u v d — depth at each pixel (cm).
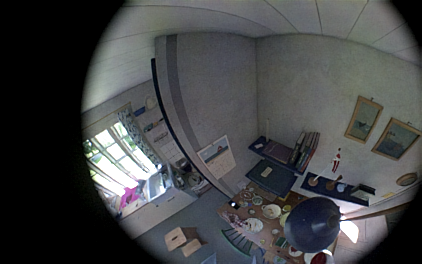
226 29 27.0
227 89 46.1
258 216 59.5
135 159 43.5
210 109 41.7
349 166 36.4
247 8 13.3
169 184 65.7
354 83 24.8
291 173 72.3
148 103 60.7
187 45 21.3
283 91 53.1
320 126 46.1
